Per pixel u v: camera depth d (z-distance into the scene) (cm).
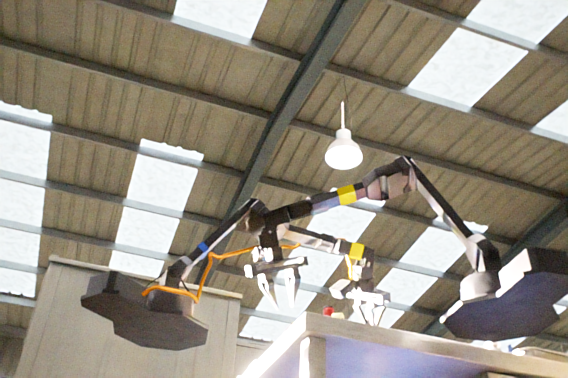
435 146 934.0
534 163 949.5
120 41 793.2
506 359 125.8
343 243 155.5
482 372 127.0
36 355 260.4
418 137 917.7
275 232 139.5
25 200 1059.7
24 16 769.2
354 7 639.5
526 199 1036.9
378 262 1149.6
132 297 117.8
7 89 873.0
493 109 846.3
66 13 757.8
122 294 115.8
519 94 812.3
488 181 976.6
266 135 907.9
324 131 910.2
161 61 820.2
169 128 928.2
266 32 754.9
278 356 126.0
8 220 1092.0
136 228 1113.5
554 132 873.3
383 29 732.6
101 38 791.6
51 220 1095.3
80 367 263.6
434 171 985.1
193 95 861.6
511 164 957.7
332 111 886.1
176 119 910.5
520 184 995.4
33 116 914.5
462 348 123.7
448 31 725.8
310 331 114.4
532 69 772.9
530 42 722.9
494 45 742.8
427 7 688.8
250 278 1194.5
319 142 941.1
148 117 908.5
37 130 935.7
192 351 284.6
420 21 720.0
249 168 961.3
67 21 770.0
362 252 159.2
